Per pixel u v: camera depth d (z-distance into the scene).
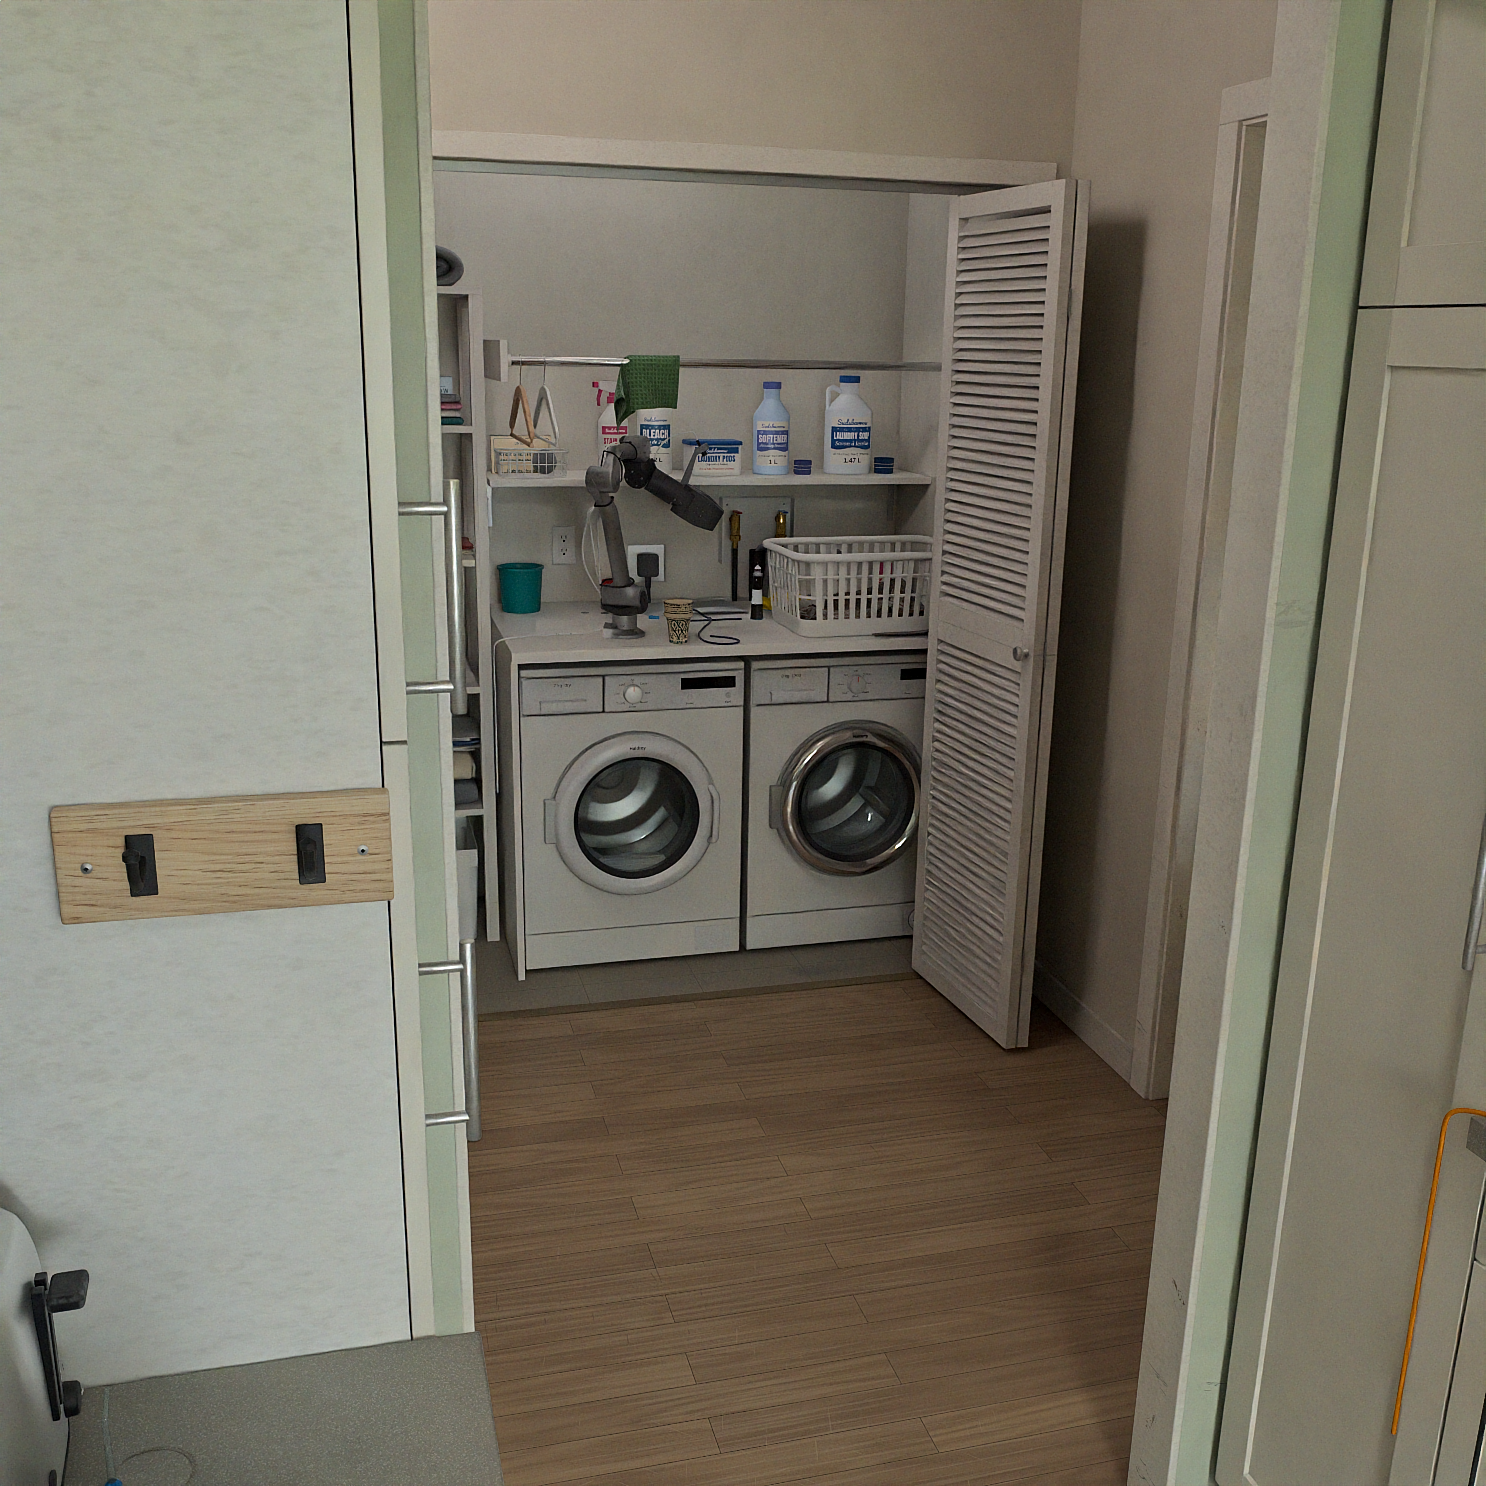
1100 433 3.494
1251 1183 2.021
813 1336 2.591
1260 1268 1.985
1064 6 3.453
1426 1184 1.672
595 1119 3.301
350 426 0.979
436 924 1.617
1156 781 3.334
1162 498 3.246
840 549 4.651
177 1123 1.071
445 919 1.618
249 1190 1.099
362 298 0.962
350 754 1.035
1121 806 3.492
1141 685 3.375
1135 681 3.400
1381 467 1.684
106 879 0.994
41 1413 0.939
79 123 0.892
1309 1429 1.908
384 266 0.960
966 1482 2.260
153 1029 1.048
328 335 0.961
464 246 4.133
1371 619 1.715
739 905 4.153
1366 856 1.746
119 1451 1.039
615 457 3.730
